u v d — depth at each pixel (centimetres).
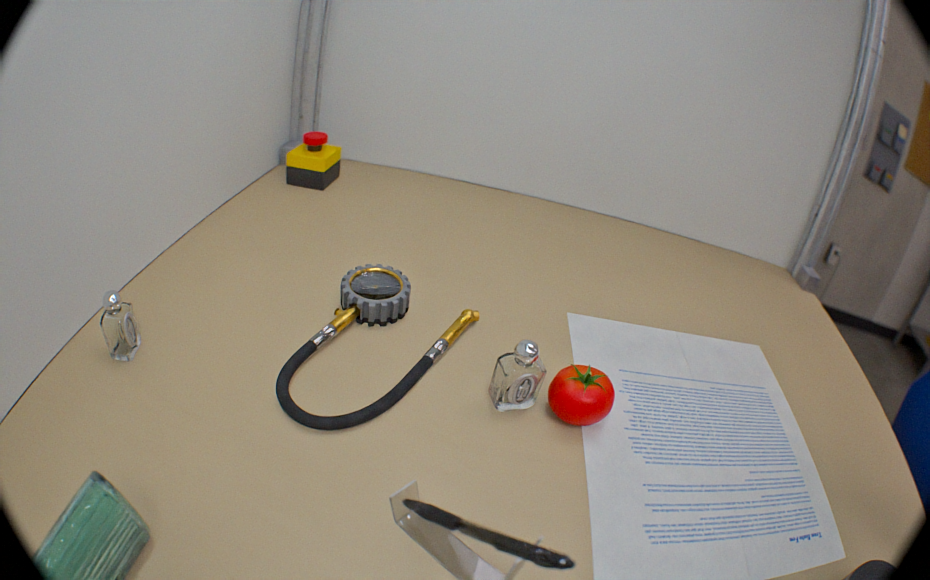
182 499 26.6
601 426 40.7
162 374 35.7
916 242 199.1
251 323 44.1
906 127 165.3
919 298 209.0
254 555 24.9
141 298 43.1
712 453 38.9
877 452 39.1
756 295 68.0
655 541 30.5
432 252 61.2
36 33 20.2
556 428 39.9
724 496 34.5
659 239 78.2
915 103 156.7
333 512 29.5
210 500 27.4
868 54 51.4
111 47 31.0
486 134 78.5
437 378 42.8
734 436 41.0
